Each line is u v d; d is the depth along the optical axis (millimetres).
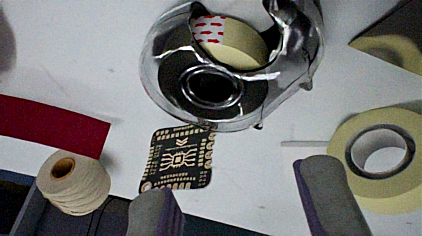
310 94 225
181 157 245
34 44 221
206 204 357
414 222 332
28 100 253
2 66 239
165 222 111
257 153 280
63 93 252
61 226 2107
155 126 269
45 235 2060
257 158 285
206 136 246
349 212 95
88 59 225
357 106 228
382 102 224
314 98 227
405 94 217
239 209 356
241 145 275
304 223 362
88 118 259
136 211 115
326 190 101
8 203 2067
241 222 378
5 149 319
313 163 109
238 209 357
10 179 1814
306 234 380
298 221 360
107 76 234
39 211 1986
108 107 258
